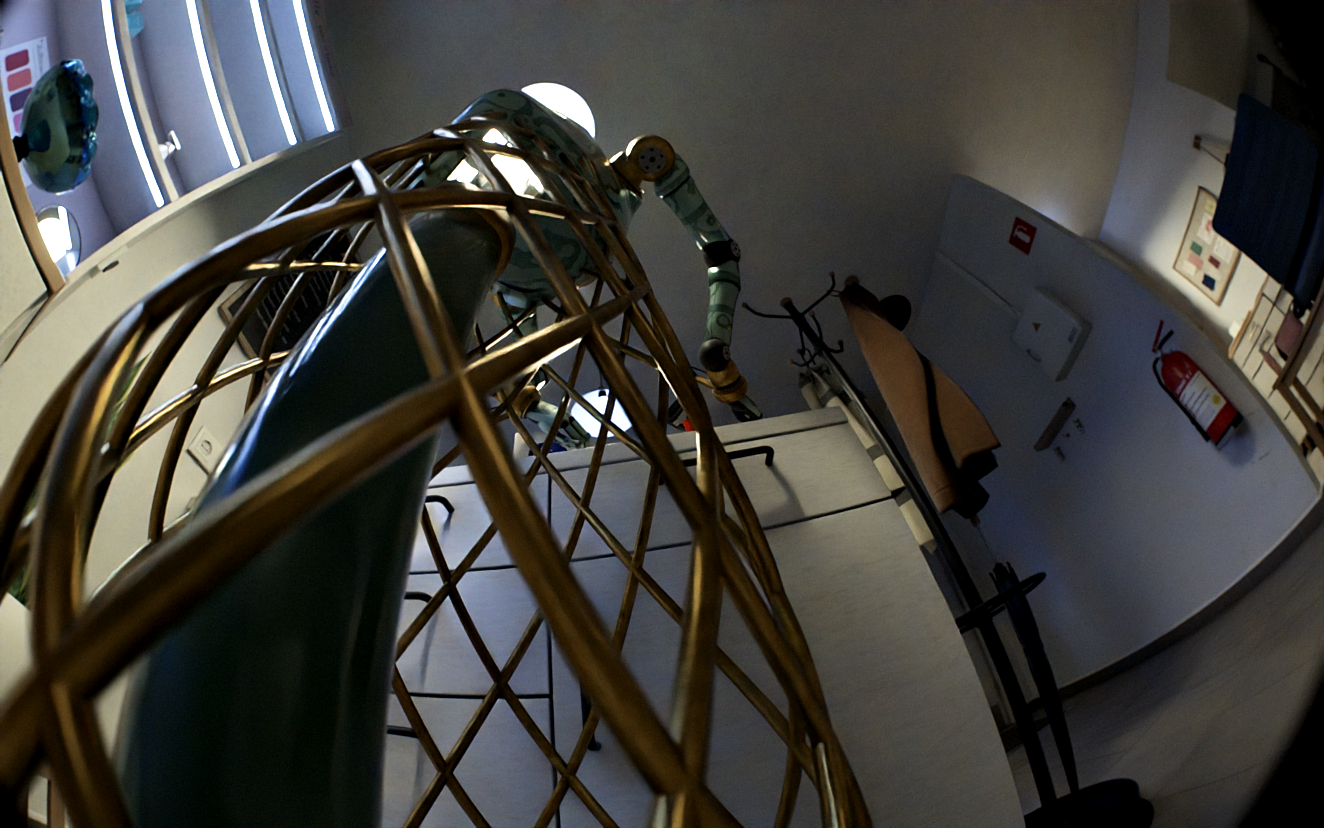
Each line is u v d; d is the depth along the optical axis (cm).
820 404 132.2
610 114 159.3
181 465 64.3
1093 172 168.9
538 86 101.2
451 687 39.8
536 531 6.9
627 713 5.8
